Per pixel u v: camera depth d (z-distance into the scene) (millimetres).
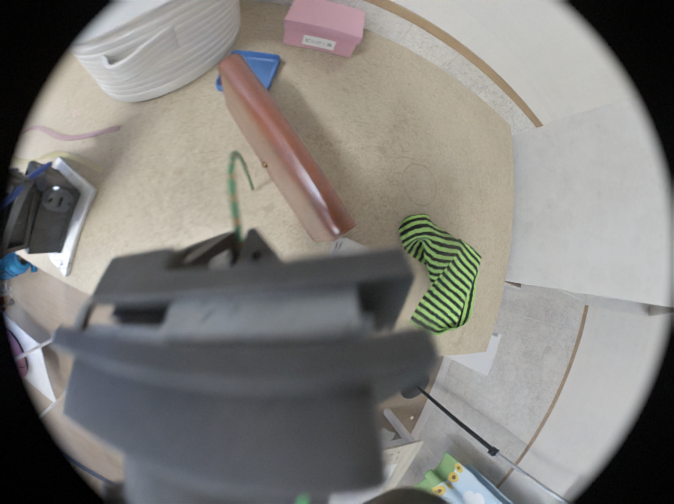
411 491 56
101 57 69
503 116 373
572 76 158
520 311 906
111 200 178
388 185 288
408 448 856
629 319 319
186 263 51
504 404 790
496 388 882
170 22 90
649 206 100
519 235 398
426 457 1088
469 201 337
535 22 114
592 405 347
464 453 850
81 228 159
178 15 88
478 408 932
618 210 167
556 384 568
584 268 235
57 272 143
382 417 1232
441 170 315
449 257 300
